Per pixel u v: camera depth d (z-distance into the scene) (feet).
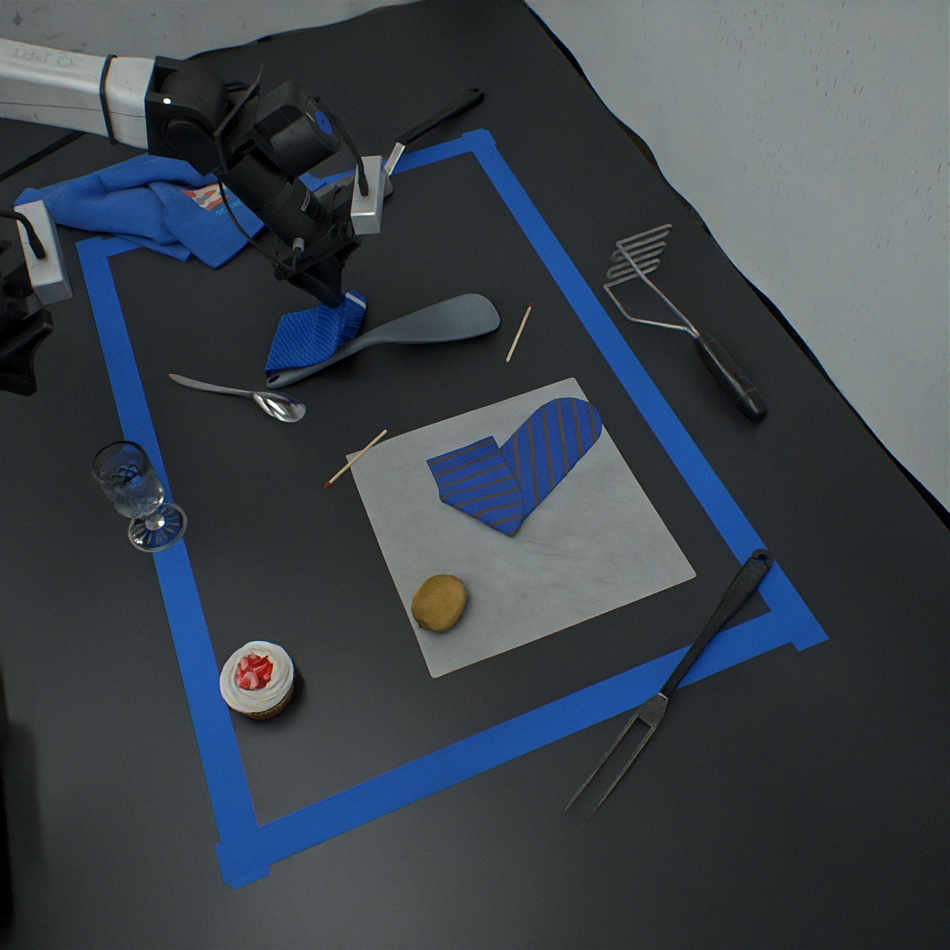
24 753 2.832
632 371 3.575
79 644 3.027
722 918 2.495
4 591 3.150
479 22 4.971
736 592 2.989
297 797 2.720
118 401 3.599
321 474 3.365
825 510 3.189
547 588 3.062
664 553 3.118
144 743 2.832
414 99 4.616
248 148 2.890
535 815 2.662
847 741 2.745
